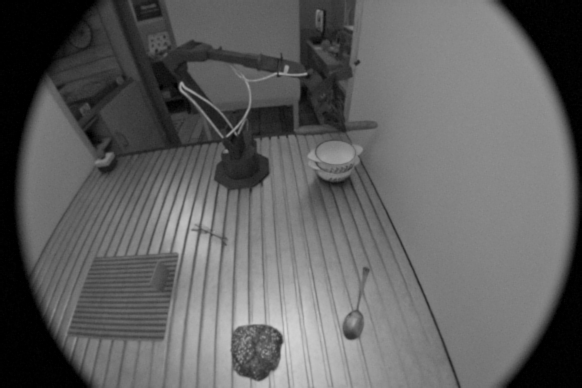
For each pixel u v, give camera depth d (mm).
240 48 1388
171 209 695
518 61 210
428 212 460
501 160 267
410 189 525
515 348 239
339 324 456
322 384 376
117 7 1183
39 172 579
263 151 888
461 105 327
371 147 728
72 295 477
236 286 519
